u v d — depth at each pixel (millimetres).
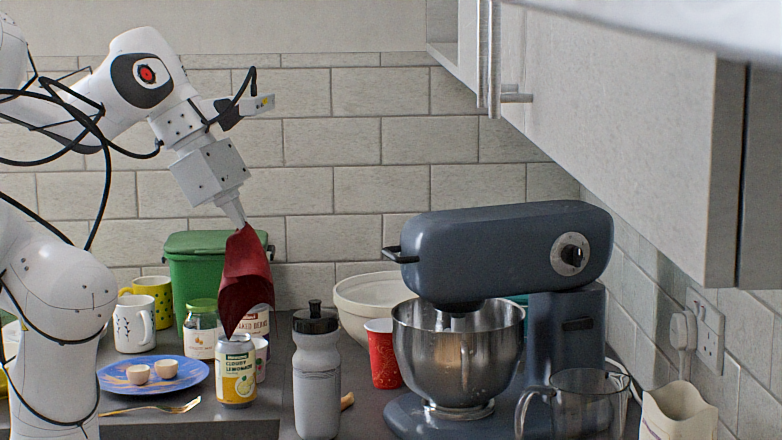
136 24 2371
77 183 2425
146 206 2443
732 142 646
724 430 1605
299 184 2452
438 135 2448
